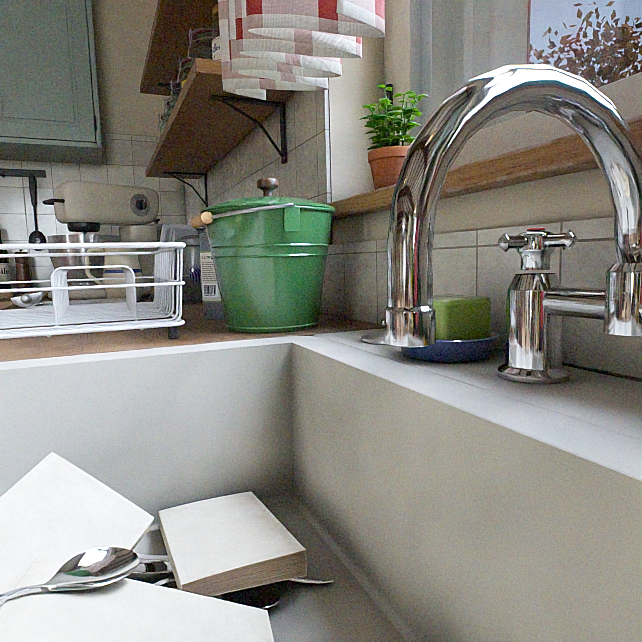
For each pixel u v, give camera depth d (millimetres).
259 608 406
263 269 661
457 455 327
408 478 382
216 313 867
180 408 561
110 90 2151
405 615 395
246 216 645
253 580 413
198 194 1821
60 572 339
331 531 523
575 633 248
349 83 873
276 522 495
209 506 549
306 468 582
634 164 295
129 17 2154
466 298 466
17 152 1898
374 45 885
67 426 516
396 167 710
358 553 467
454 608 337
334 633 392
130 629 314
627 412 304
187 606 359
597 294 335
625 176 299
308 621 406
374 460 431
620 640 226
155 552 510
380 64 893
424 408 359
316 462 553
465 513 322
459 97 246
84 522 395
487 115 251
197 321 851
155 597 356
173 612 346
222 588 402
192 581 393
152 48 1451
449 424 333
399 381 396
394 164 709
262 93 856
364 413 444
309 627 399
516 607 285
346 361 480
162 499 560
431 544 358
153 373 547
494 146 650
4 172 2013
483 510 306
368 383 435
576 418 297
